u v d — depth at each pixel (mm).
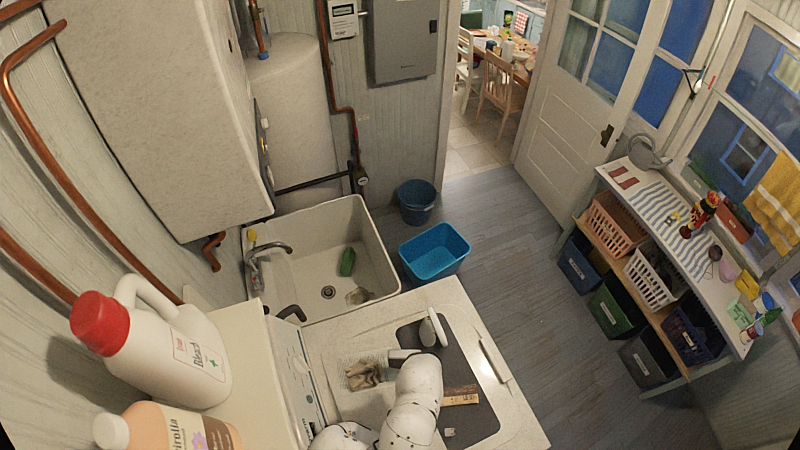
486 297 2057
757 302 895
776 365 821
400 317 1031
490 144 3097
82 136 353
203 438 254
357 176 2090
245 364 415
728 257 1148
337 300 1464
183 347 293
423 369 529
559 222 2428
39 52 227
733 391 1102
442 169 2485
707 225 1294
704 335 1245
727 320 931
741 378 1056
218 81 464
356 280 1534
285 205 1422
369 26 1429
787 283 827
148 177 518
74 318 186
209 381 326
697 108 1172
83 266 309
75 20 259
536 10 3735
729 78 983
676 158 1450
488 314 1978
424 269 2197
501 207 2564
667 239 1240
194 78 439
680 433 1281
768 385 851
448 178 2777
